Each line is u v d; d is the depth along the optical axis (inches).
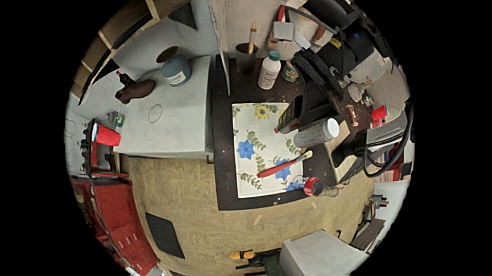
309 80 4.44
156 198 42.40
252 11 7.70
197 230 39.79
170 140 13.58
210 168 46.92
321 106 5.03
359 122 14.83
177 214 41.29
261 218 41.98
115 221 15.85
